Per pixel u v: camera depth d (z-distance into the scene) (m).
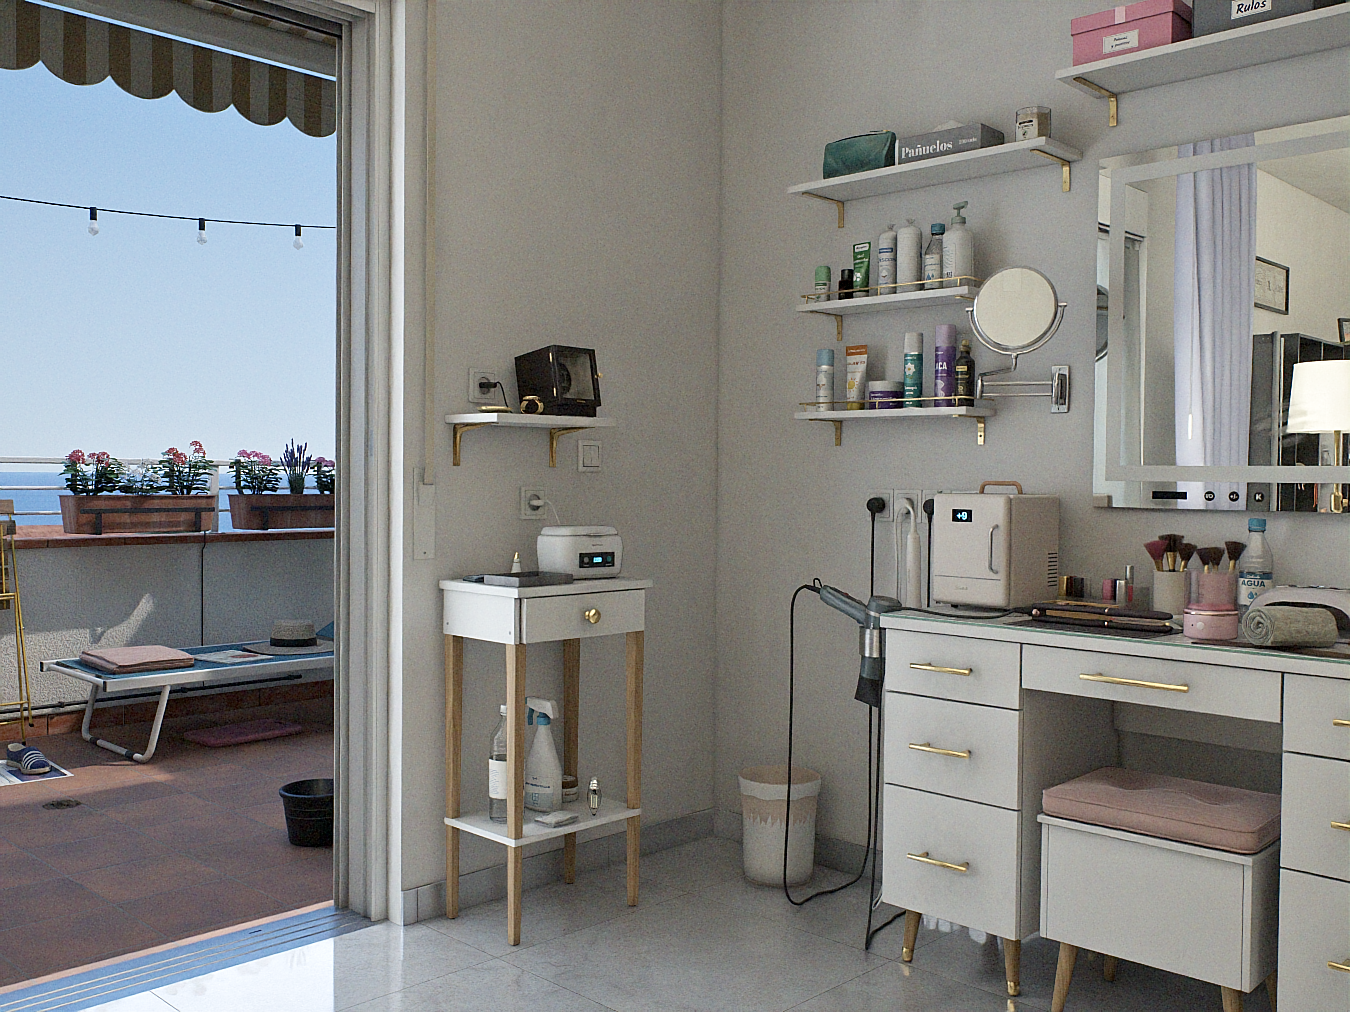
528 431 3.157
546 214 3.181
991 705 2.554
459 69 2.980
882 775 3.271
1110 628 2.446
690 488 3.585
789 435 3.476
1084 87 2.756
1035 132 2.822
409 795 2.929
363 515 2.939
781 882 3.208
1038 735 2.544
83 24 3.442
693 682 3.613
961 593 2.771
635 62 3.390
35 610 4.933
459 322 2.998
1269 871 2.256
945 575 2.799
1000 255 3.017
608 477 3.356
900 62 3.209
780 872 3.206
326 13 2.886
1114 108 2.809
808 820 3.227
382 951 2.761
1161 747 2.755
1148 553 2.771
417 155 2.902
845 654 3.350
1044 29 2.931
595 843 3.341
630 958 2.735
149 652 4.749
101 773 4.347
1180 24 2.589
